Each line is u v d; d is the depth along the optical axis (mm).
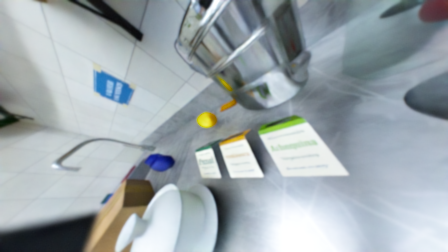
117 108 460
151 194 259
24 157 544
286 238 82
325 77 151
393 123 82
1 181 477
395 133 79
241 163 141
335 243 67
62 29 223
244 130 197
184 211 104
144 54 262
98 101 423
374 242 60
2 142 523
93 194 641
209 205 134
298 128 103
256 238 93
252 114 212
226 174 160
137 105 438
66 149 653
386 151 76
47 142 616
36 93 394
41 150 589
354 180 78
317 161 92
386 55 116
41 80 341
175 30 219
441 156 62
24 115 537
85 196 617
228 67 122
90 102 430
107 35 230
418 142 70
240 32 92
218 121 298
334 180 84
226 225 116
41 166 565
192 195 135
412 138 73
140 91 369
